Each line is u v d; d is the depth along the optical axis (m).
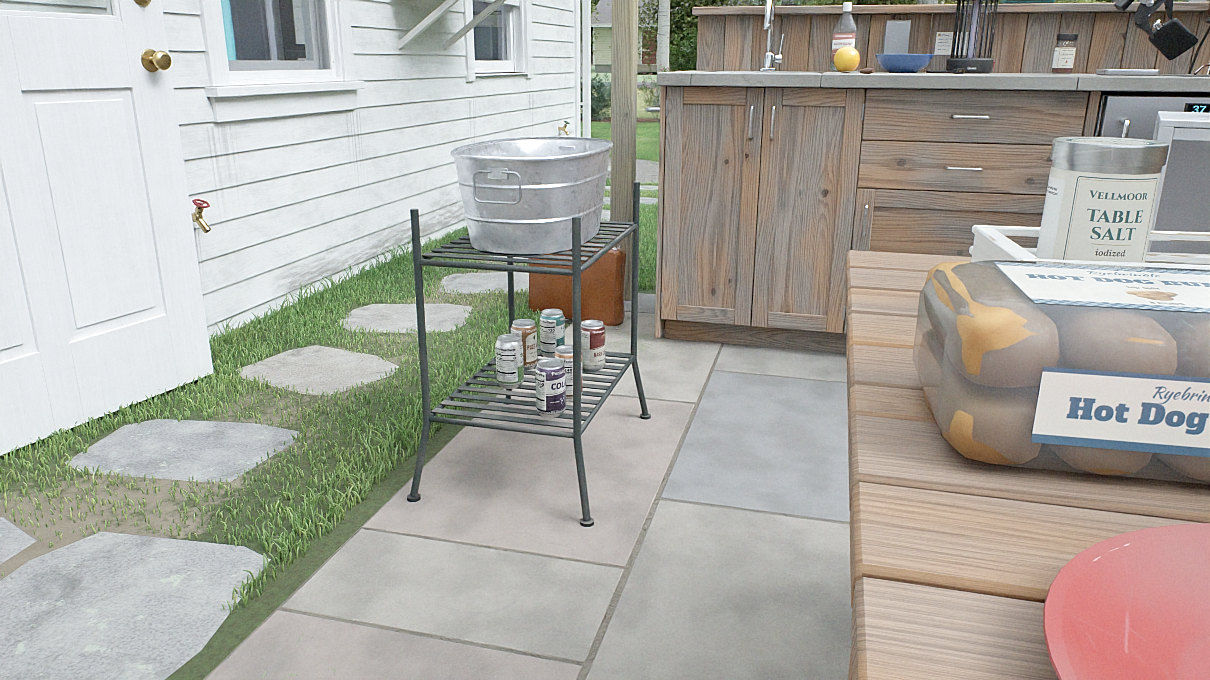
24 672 1.397
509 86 5.591
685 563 1.710
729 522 1.863
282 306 3.349
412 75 4.307
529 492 1.988
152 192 2.418
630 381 2.677
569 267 3.255
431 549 1.754
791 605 1.580
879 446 0.493
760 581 1.652
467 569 1.686
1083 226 0.666
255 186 3.212
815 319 2.868
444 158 4.742
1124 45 2.932
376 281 3.809
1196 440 0.425
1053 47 2.984
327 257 3.713
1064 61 2.792
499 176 1.740
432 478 2.052
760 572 1.681
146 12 2.330
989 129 2.567
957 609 0.347
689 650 1.458
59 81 2.143
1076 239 0.671
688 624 1.525
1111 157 0.643
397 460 2.142
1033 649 0.323
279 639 1.479
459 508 1.916
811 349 2.971
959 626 0.336
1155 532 0.366
